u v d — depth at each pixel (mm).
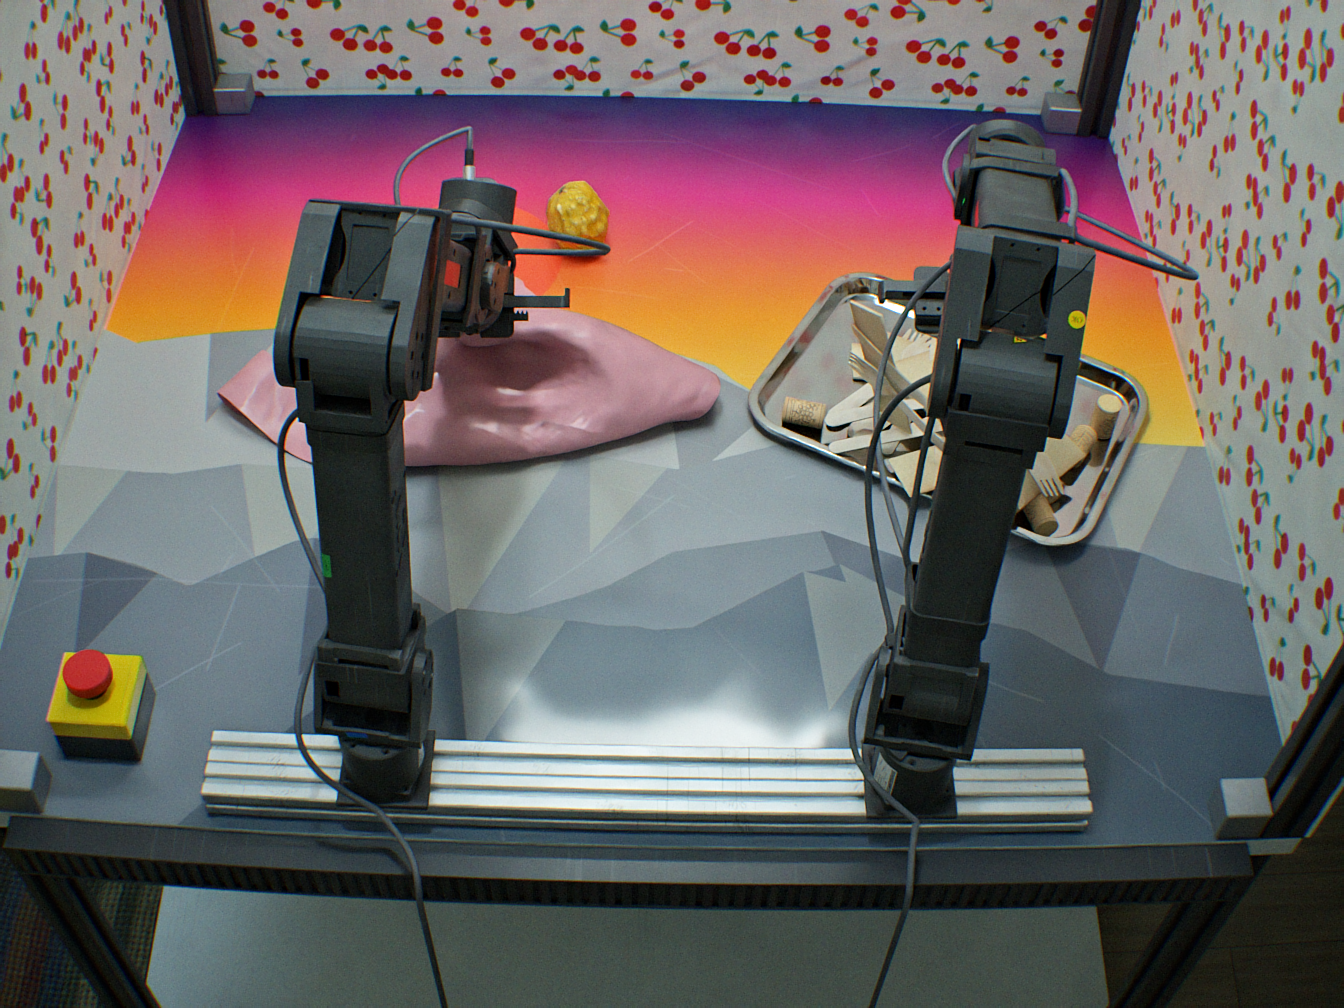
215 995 1666
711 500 1437
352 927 1732
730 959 1722
